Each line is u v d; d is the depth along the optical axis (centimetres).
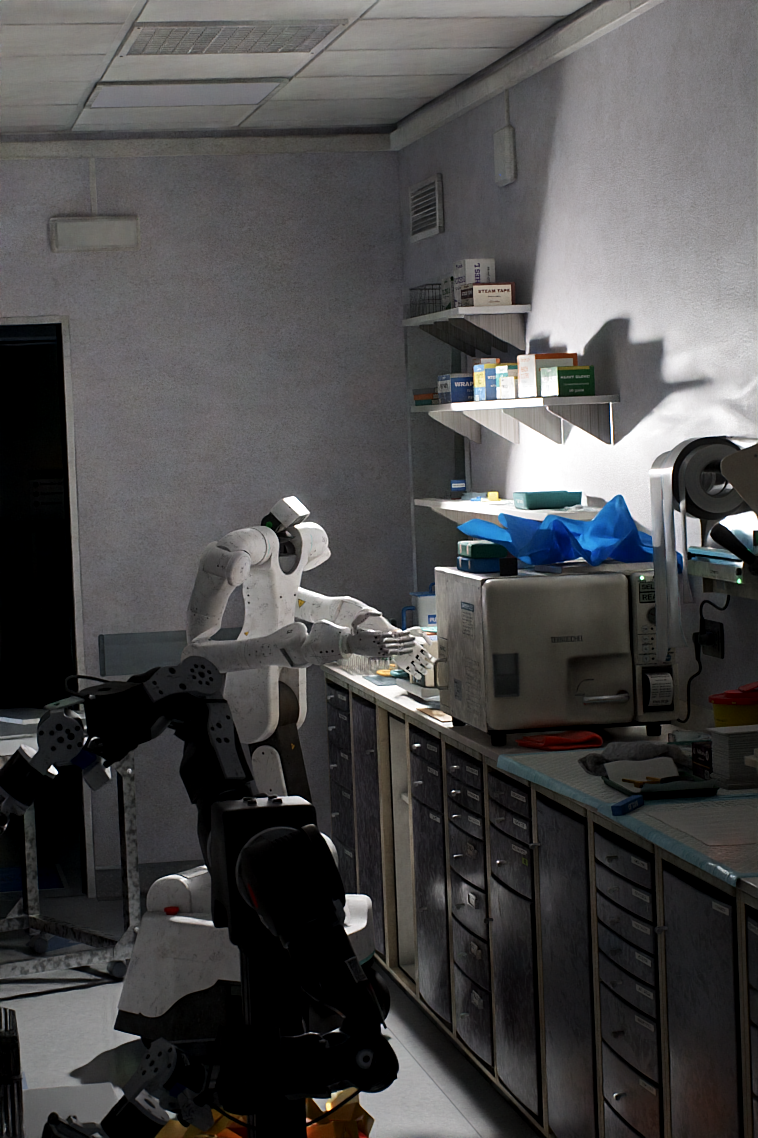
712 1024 477.6
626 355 711.8
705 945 479.2
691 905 486.1
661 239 674.8
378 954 823.8
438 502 857.2
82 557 992.3
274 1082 297.7
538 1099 616.9
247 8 711.6
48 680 1311.3
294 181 999.5
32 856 900.2
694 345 651.9
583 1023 571.0
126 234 984.6
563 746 639.2
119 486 993.4
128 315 991.2
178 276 993.7
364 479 1008.9
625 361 713.0
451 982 712.1
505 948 638.0
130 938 841.0
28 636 1308.8
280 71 841.5
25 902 901.3
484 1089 690.1
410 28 759.8
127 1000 744.2
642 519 704.4
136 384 992.8
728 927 467.4
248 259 997.9
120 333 991.0
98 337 989.7
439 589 696.6
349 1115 644.9
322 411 1005.1
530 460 823.6
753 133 600.5
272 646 704.5
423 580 1009.1
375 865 814.2
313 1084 297.1
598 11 708.8
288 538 731.6
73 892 1010.9
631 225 700.9
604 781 575.4
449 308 849.9
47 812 1227.1
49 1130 298.9
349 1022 299.5
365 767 820.8
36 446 1305.4
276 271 999.8
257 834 312.8
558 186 773.5
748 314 610.2
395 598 1012.9
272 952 320.1
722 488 601.8
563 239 770.9
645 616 648.9
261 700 729.1
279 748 732.7
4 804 327.8
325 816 1012.0
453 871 699.4
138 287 991.4
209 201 994.5
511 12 737.5
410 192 976.2
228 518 1000.8
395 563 1012.3
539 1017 613.9
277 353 1001.2
